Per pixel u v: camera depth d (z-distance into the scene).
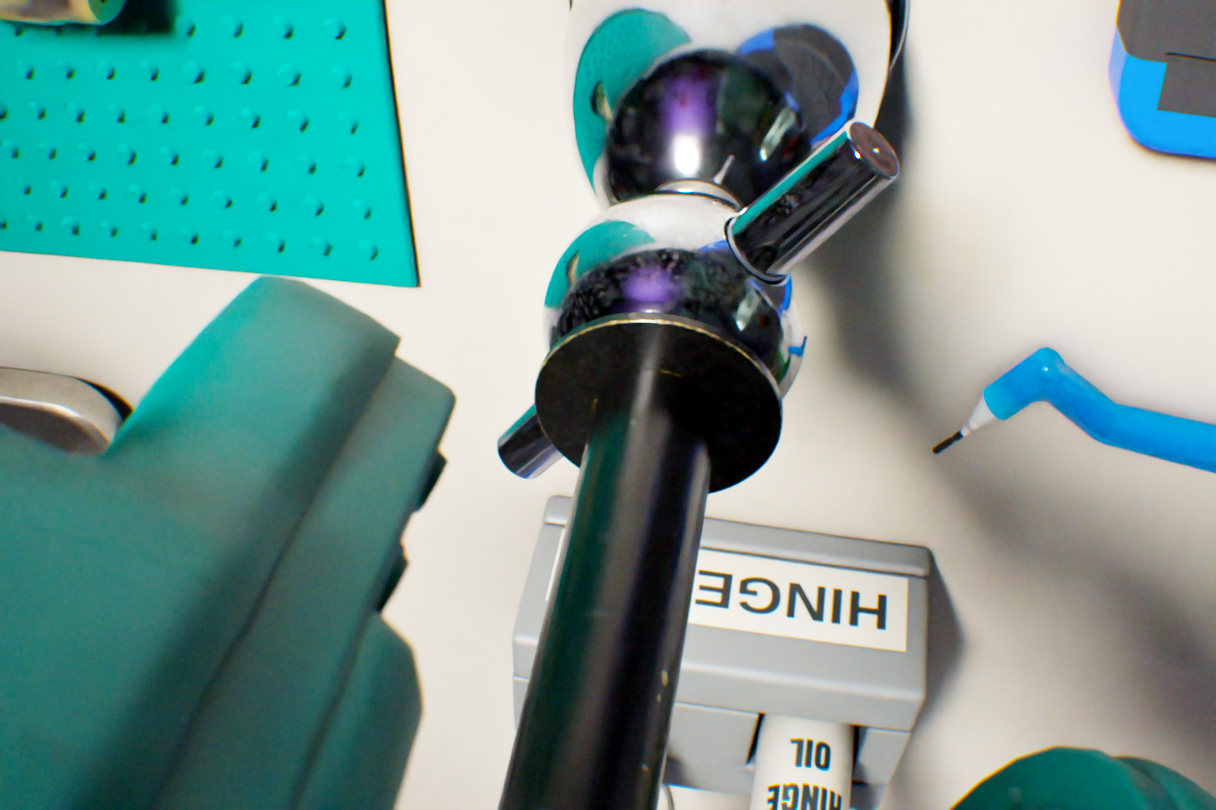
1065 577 0.267
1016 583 0.271
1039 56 0.188
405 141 0.218
